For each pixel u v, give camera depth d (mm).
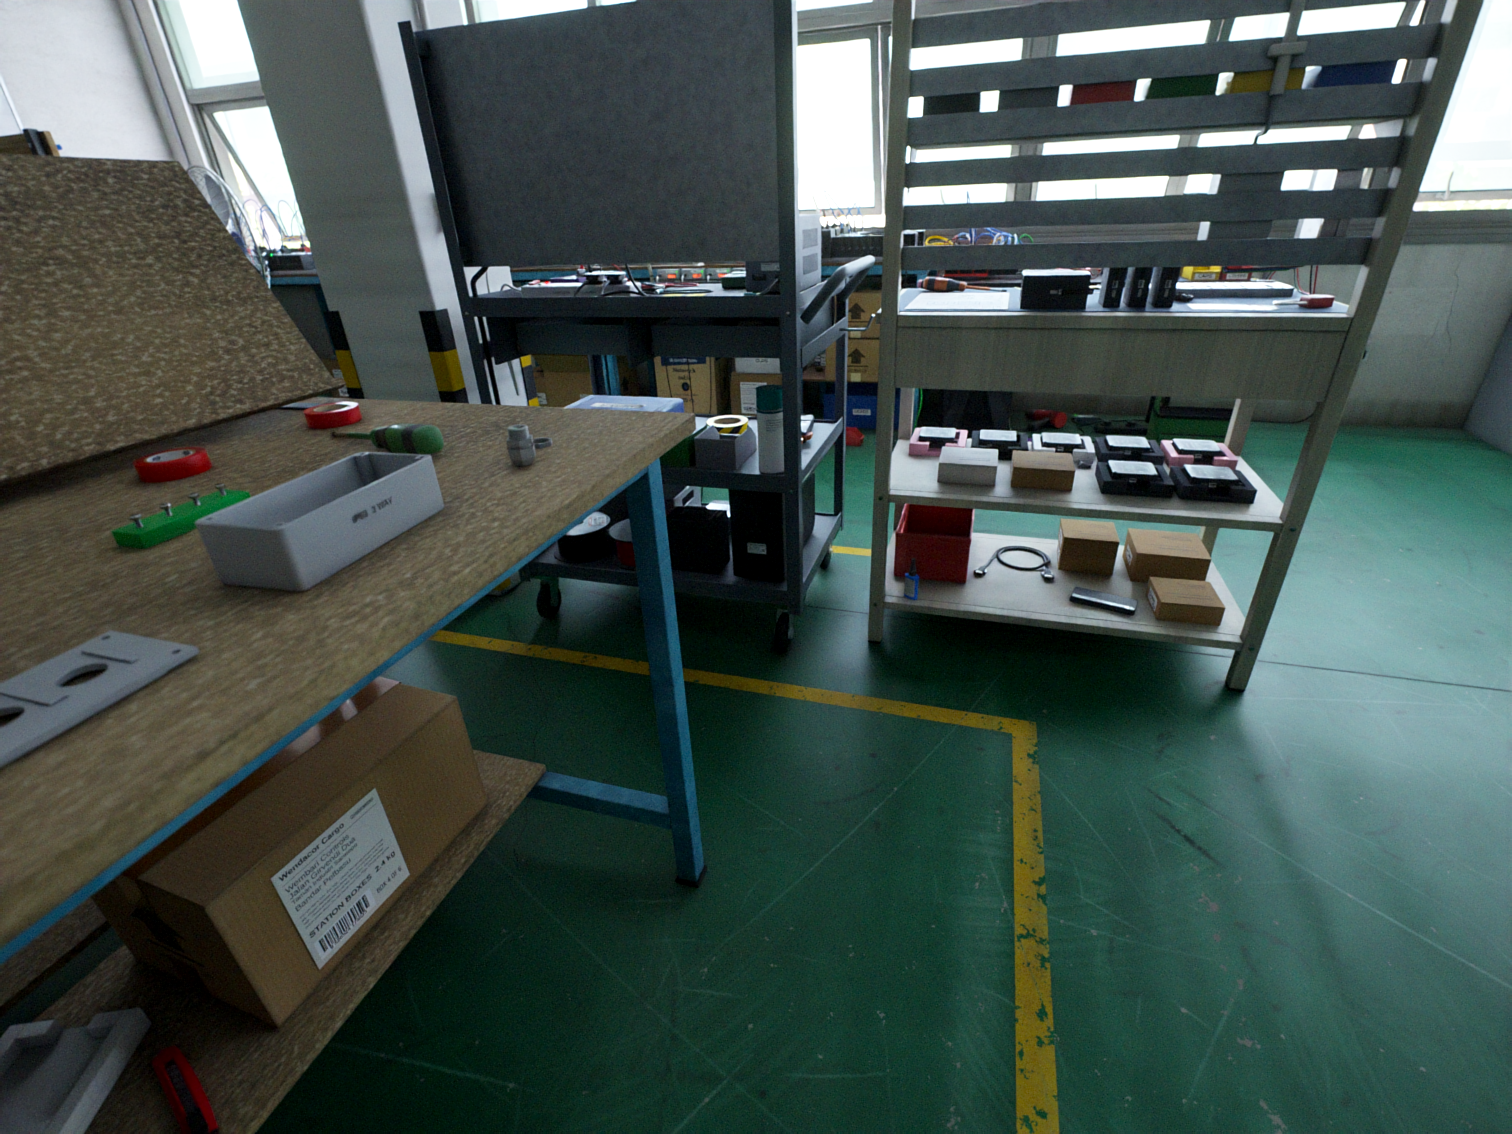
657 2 1248
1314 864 1178
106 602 472
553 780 1201
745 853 1245
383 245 1694
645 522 878
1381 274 1183
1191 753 1425
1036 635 1833
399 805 961
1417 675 1622
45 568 525
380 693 1047
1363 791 1316
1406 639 1752
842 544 2372
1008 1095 891
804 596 1780
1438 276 3022
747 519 1735
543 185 1459
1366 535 2285
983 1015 981
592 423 835
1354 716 1505
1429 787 1318
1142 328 1324
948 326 1424
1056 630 1851
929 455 1863
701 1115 884
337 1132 881
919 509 2082
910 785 1376
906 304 1567
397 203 1633
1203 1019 963
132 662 391
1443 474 2741
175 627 438
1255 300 1428
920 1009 991
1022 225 1328
